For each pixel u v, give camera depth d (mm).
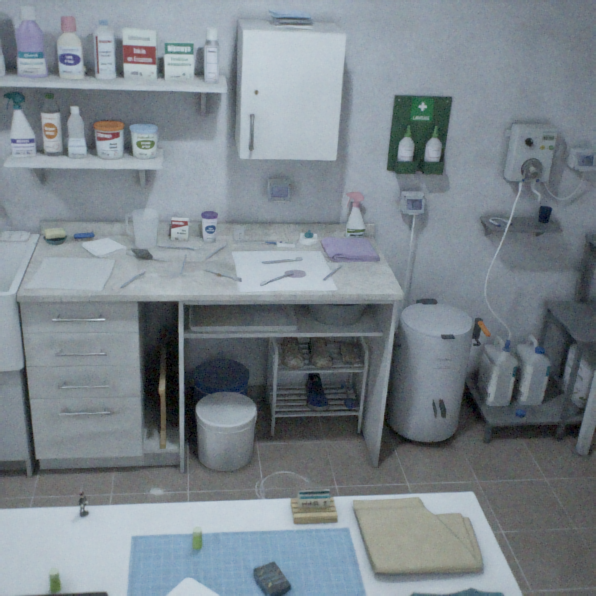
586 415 3838
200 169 3622
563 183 3866
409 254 3860
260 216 3755
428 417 3810
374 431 3732
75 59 3191
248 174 3659
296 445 3860
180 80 3301
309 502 2242
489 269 3786
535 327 4208
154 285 3257
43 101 3411
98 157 3394
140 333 3427
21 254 3560
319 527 2212
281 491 3559
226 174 3646
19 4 3234
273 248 3660
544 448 3949
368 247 3667
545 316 4130
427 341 3645
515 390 4099
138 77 3281
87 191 3604
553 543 3363
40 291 3154
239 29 3268
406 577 2067
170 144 3556
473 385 4200
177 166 3603
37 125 3451
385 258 3928
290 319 3611
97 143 3355
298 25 3199
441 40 3497
